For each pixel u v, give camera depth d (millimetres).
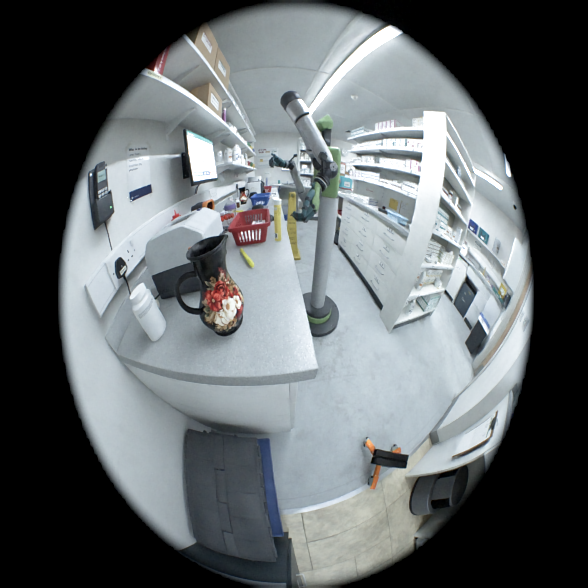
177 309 298
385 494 360
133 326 229
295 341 264
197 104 231
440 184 498
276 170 3440
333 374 1118
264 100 1153
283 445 737
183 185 544
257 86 782
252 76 575
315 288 1326
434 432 505
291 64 462
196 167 464
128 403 147
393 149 1049
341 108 1272
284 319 299
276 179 3594
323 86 802
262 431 701
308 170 3290
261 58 335
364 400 939
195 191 653
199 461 314
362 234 1777
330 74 560
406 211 1322
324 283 1279
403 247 1107
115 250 151
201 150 482
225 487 268
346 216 2218
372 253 1657
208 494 215
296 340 266
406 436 640
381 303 1622
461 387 676
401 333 1374
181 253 274
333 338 1369
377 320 1522
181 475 231
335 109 1351
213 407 325
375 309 1645
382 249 1448
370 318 1544
